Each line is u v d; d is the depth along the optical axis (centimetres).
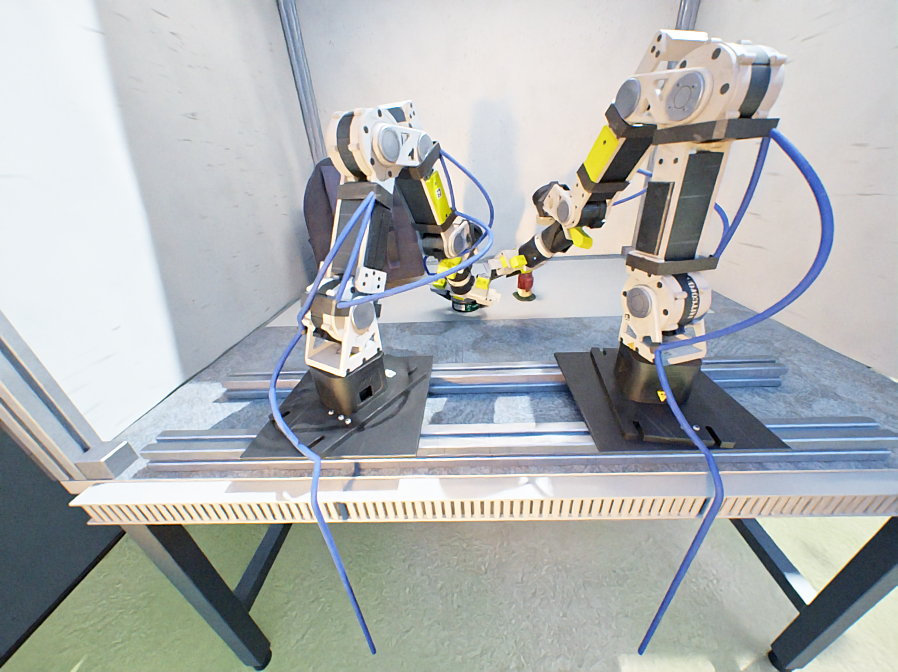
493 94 110.0
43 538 87.0
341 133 38.7
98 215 48.8
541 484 39.5
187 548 55.8
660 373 36.5
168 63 60.7
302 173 108.5
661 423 40.0
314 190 89.7
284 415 44.9
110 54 51.0
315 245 91.2
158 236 57.8
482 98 110.5
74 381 44.8
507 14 100.2
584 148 116.9
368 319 42.6
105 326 49.0
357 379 42.9
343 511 39.7
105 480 42.4
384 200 41.8
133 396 52.7
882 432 39.2
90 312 47.1
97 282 48.4
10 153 39.5
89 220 47.7
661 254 37.8
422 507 39.6
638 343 42.6
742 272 83.2
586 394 47.1
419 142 45.4
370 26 102.0
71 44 45.9
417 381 50.8
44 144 42.9
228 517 41.1
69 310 44.6
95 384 47.3
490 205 53.9
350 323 40.2
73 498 93.8
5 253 38.6
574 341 70.1
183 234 63.2
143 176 55.8
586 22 100.8
